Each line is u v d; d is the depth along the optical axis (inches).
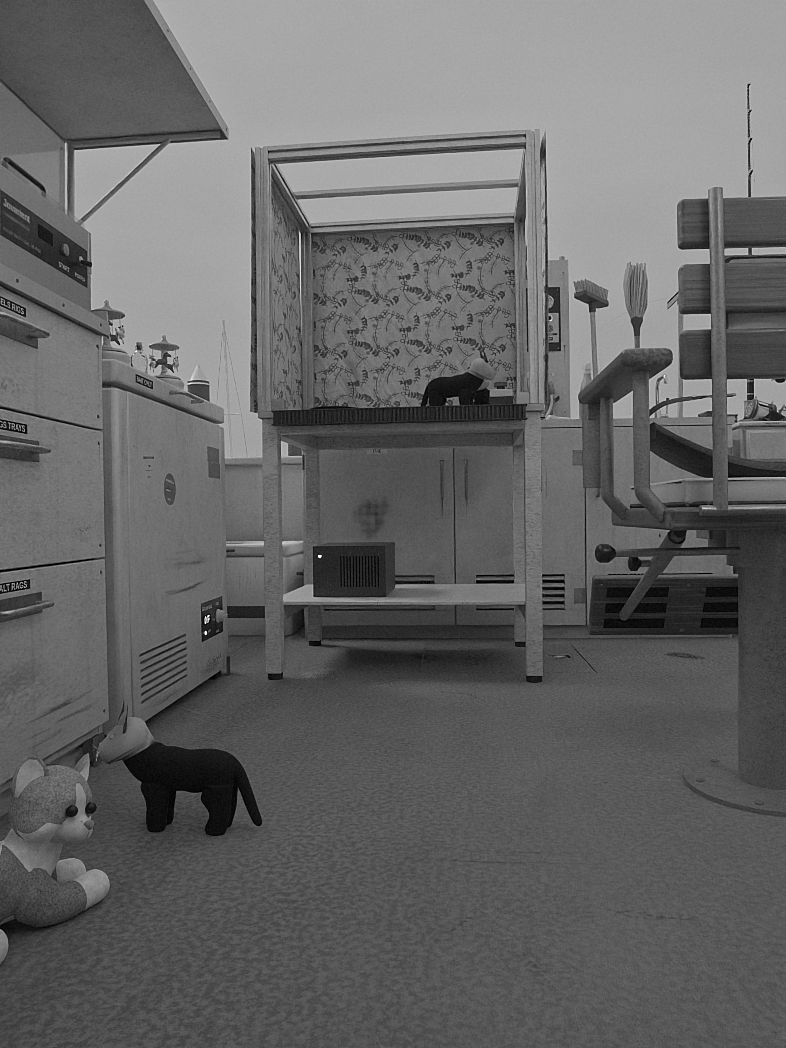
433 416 86.43
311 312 113.60
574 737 65.79
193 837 46.11
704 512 44.02
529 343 86.34
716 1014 28.80
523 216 107.88
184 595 78.79
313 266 115.68
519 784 54.59
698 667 94.04
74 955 33.41
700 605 73.07
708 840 44.52
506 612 117.45
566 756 60.69
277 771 58.08
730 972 31.49
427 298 113.54
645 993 30.27
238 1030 28.42
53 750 52.36
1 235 47.70
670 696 79.64
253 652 108.98
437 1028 28.45
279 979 31.67
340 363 115.55
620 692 81.85
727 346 44.47
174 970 32.32
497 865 41.97
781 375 44.36
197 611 82.73
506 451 117.05
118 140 95.29
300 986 31.18
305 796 52.82
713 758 58.39
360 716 73.76
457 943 34.27
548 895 38.50
